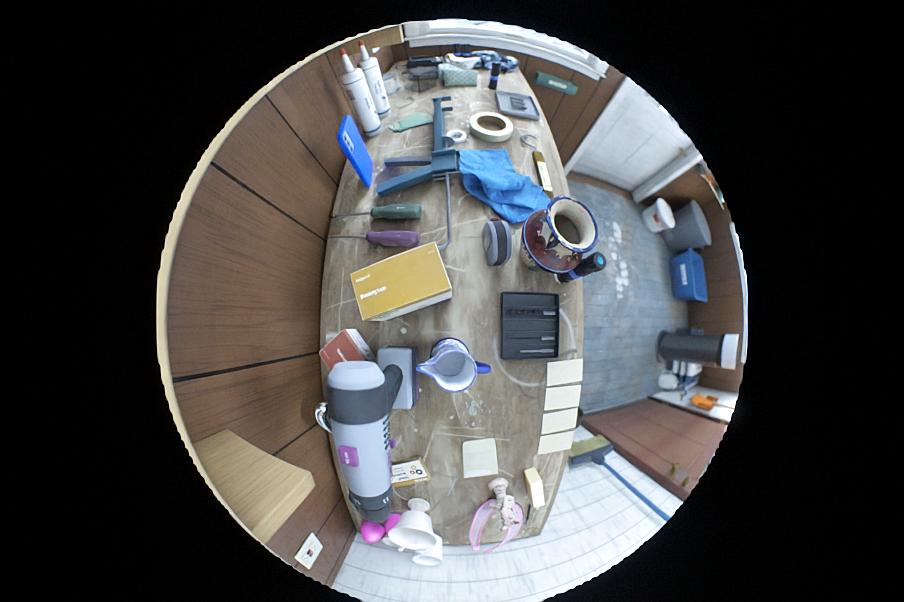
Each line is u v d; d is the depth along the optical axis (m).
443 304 0.376
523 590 0.137
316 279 0.376
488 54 0.349
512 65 0.389
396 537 0.261
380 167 0.387
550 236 0.255
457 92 0.400
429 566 0.276
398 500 0.360
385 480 0.163
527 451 0.366
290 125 0.180
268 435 0.209
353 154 0.279
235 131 0.068
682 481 0.226
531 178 0.387
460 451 0.366
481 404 0.370
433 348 0.364
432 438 0.367
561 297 0.377
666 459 0.455
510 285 0.378
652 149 0.669
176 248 0.055
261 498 0.067
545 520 0.356
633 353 1.269
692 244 0.966
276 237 0.246
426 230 0.381
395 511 0.358
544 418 0.367
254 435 0.179
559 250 0.261
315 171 0.305
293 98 0.140
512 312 0.364
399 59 0.412
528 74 0.485
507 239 0.313
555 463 0.364
